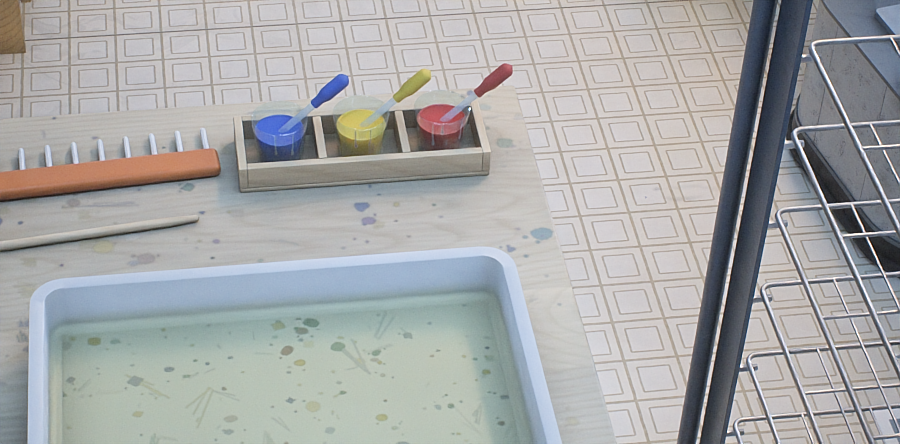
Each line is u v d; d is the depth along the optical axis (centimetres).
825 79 175.7
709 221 294.8
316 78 318.6
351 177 181.8
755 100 189.3
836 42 180.3
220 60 321.5
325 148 181.8
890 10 284.6
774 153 187.0
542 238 177.7
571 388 163.6
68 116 189.0
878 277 202.6
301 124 182.6
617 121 312.4
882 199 163.4
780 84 183.6
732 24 333.5
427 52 324.8
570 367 165.4
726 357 209.2
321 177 181.2
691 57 326.0
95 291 163.1
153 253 174.6
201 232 176.9
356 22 330.6
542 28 330.9
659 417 264.1
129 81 316.5
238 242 176.0
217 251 175.1
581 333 168.6
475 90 181.9
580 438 159.4
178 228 177.2
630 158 305.5
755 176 193.8
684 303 281.1
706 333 211.0
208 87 315.9
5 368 163.4
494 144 187.7
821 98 294.4
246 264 165.1
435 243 176.7
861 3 287.5
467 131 188.1
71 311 164.2
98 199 179.9
